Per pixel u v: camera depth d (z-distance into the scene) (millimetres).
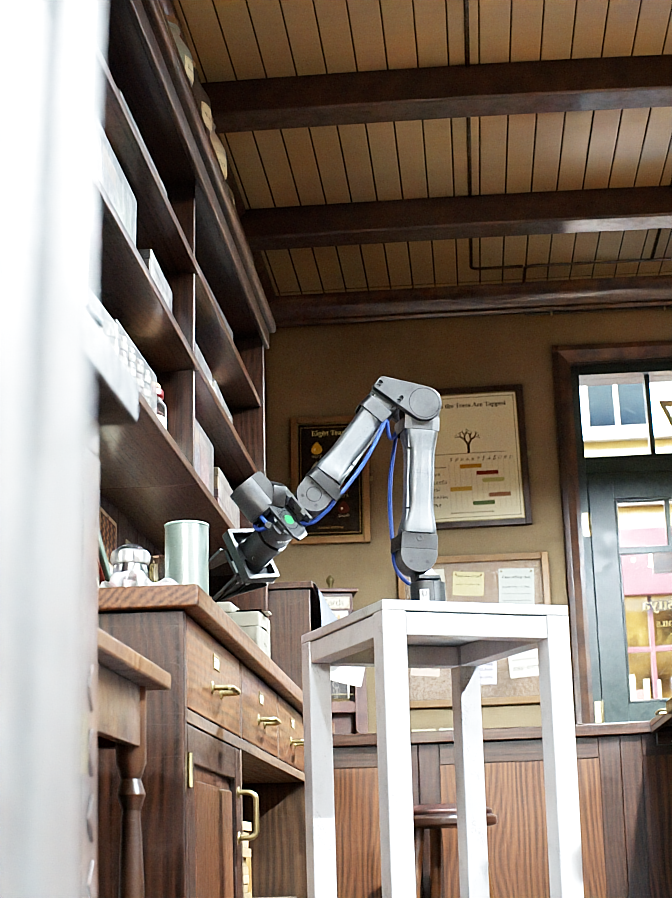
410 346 6724
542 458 6536
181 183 3639
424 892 4845
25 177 286
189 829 2204
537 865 4838
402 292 6705
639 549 6435
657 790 4867
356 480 6573
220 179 3708
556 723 2432
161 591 2257
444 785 4934
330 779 2623
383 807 2313
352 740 4975
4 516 265
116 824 2185
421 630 2392
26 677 273
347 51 4737
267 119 4900
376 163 5510
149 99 3233
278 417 6691
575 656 6274
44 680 273
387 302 6735
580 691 6233
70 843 273
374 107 4842
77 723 281
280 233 5818
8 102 282
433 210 5788
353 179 5634
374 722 6299
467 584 6405
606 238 6219
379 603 2388
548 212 5745
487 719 6261
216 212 3752
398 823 2291
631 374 6669
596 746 4922
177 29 3885
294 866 3736
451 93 4809
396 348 6728
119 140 2926
